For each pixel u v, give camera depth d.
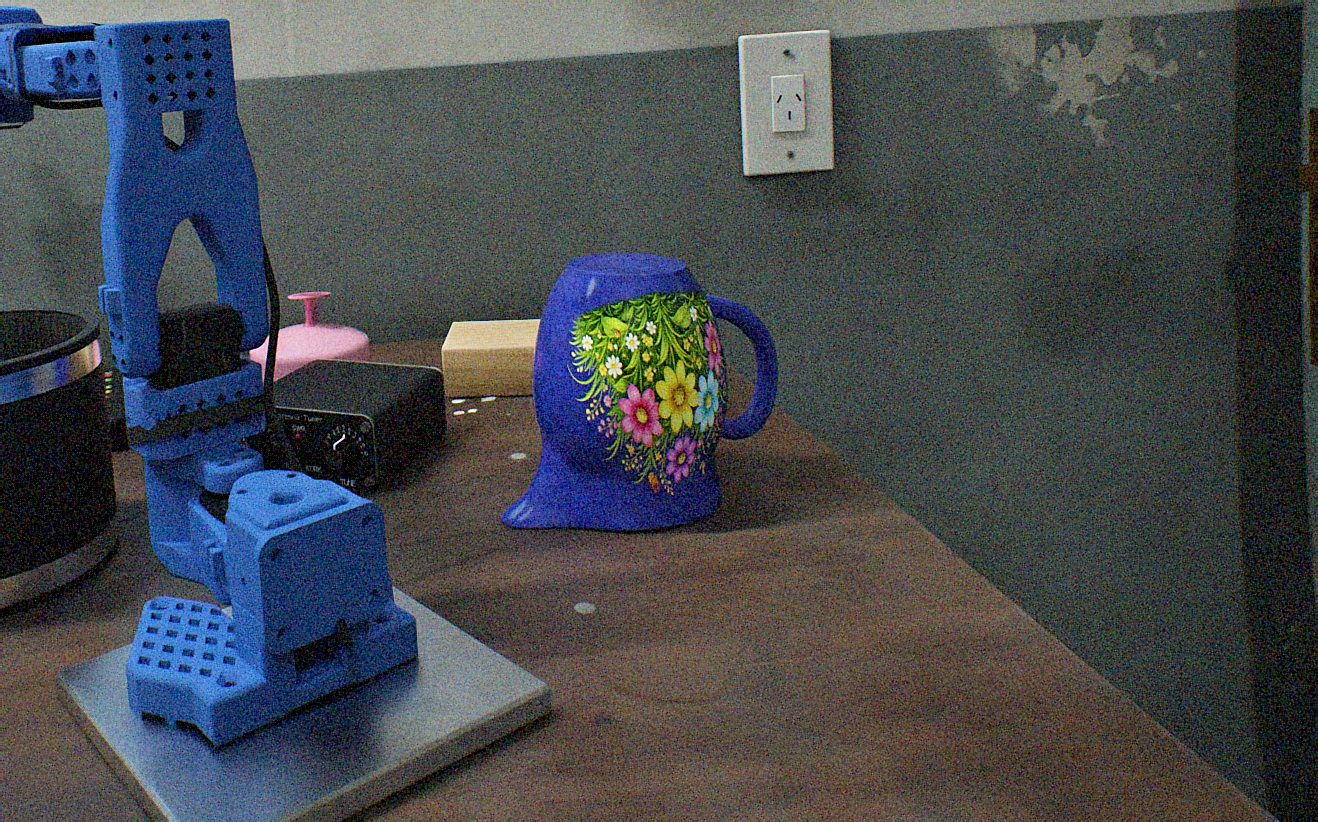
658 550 0.553
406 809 0.382
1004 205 0.985
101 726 0.420
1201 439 1.021
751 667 0.451
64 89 0.491
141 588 0.549
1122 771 0.383
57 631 0.514
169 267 0.928
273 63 0.923
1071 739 0.398
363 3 0.925
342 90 0.927
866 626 0.475
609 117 0.949
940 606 0.487
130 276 0.459
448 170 0.941
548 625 0.491
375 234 0.941
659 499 0.572
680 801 0.377
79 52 0.484
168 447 0.469
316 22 0.923
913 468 1.000
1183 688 1.040
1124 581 1.027
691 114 0.955
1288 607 1.041
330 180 0.933
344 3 0.923
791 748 0.401
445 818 0.377
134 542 0.601
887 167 0.973
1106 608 1.028
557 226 0.953
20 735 0.438
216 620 0.455
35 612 0.533
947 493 1.005
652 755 0.402
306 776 0.384
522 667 0.461
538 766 0.400
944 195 0.980
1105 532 1.021
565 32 0.941
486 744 0.411
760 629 0.478
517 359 0.784
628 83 0.948
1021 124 0.980
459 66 0.934
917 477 1.001
